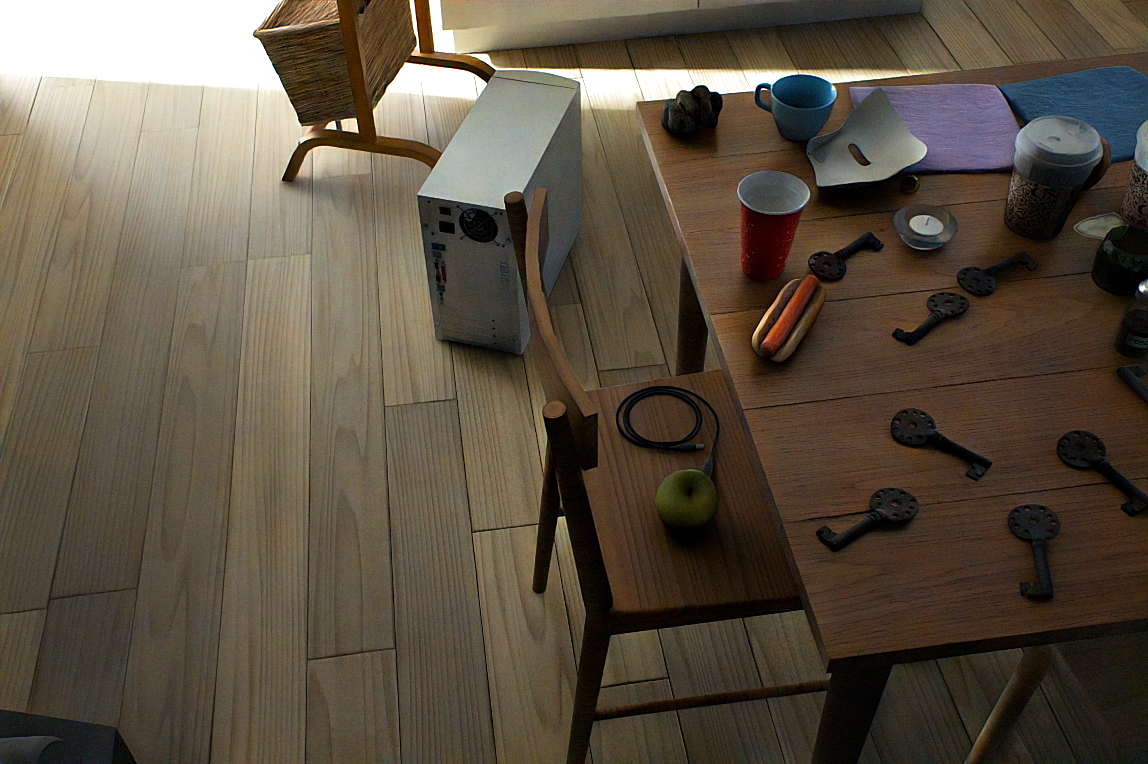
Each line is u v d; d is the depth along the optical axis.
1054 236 1.415
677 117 1.539
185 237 2.634
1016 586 1.064
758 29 3.252
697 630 1.897
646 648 1.875
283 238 2.627
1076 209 1.451
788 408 1.222
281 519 2.068
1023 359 1.268
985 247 1.403
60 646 1.894
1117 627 1.044
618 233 2.625
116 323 2.434
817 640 1.043
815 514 1.123
